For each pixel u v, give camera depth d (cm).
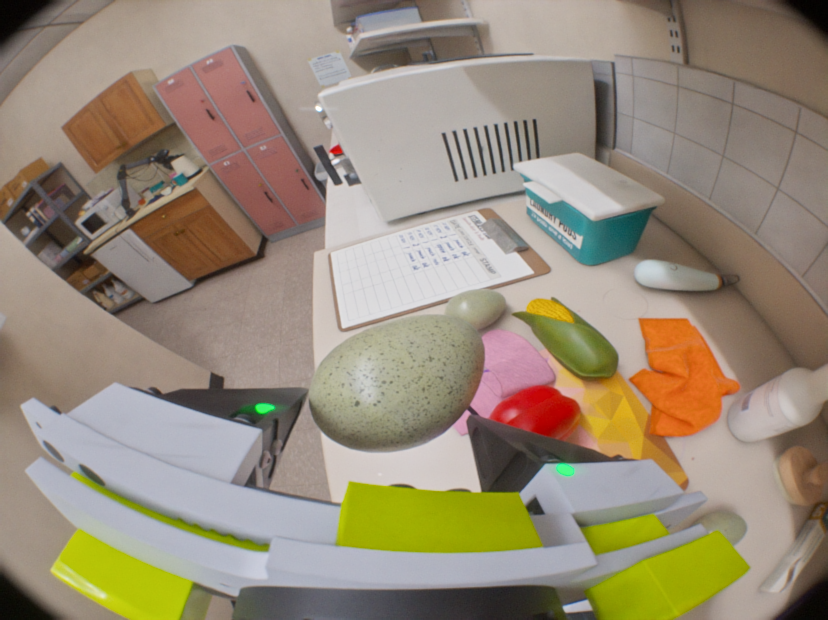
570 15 28.9
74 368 71.0
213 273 231.4
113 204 155.8
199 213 173.6
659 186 42.2
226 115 140.9
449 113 42.4
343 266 54.8
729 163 25.8
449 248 51.8
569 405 25.5
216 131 148.5
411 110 41.1
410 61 148.6
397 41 87.4
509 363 35.5
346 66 150.3
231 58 106.0
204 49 106.5
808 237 18.3
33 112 68.4
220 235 193.6
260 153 172.5
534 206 47.7
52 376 59.9
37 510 24.6
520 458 8.4
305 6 97.6
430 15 75.8
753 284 30.1
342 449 33.5
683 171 35.7
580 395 31.5
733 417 22.6
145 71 97.3
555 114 43.7
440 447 31.6
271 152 174.1
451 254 50.7
